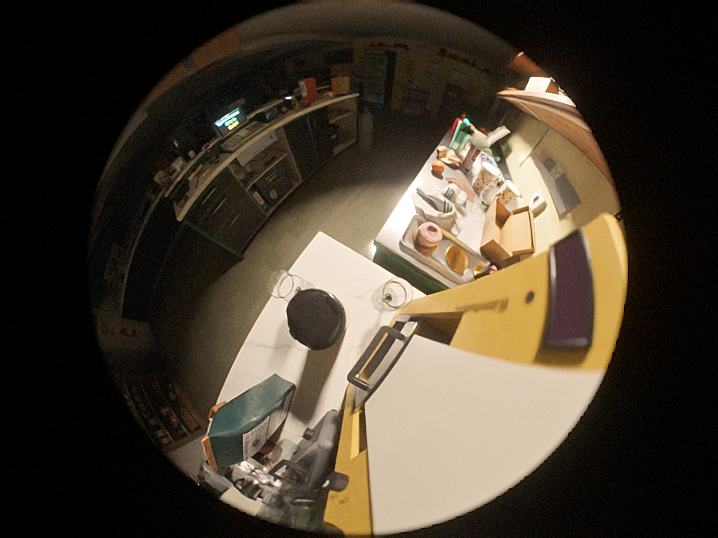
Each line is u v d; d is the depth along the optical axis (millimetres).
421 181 503
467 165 502
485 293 86
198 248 1479
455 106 1762
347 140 1839
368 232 1467
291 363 325
